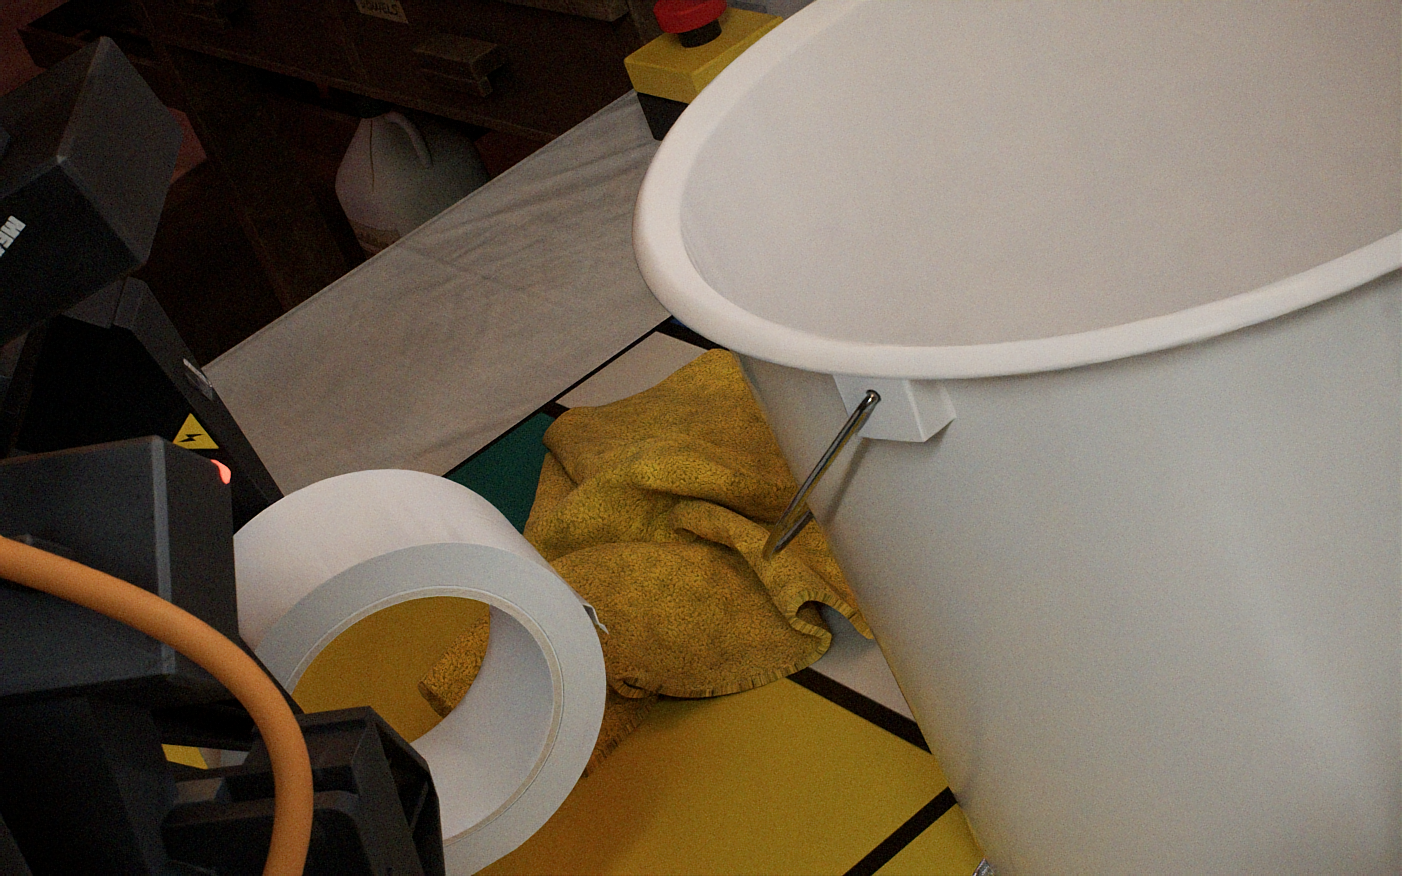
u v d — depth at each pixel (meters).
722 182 0.701
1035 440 0.561
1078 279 0.799
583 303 1.227
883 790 0.834
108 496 0.432
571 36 1.951
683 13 1.298
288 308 2.946
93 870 0.452
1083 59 0.765
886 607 0.654
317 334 1.306
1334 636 0.589
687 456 0.961
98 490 0.433
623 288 1.226
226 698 0.450
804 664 0.905
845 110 0.744
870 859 0.807
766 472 0.994
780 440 0.647
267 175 2.865
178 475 0.438
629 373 1.144
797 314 0.730
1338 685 0.599
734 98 0.711
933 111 0.761
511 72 2.076
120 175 0.532
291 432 1.219
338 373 1.257
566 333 1.206
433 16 2.132
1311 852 0.636
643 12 1.856
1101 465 0.561
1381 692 0.603
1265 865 0.642
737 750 0.880
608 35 1.900
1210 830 0.637
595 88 1.972
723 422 1.059
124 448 0.434
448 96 2.208
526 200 1.358
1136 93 0.770
